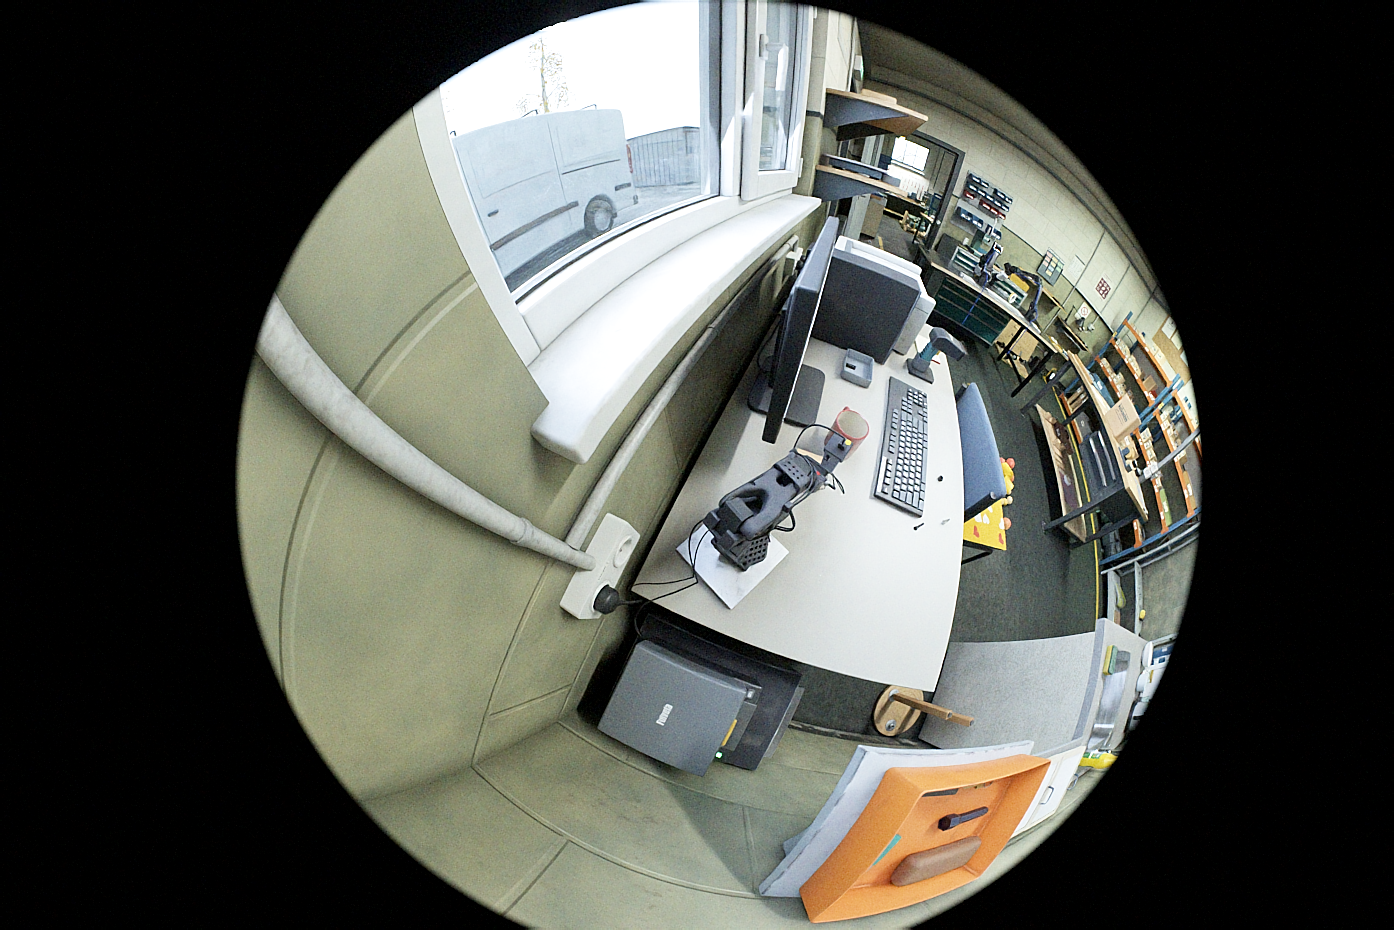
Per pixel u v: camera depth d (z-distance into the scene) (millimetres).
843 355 792
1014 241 1224
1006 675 565
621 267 269
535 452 206
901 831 111
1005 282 1435
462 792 90
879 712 896
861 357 763
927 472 616
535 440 201
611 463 315
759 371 726
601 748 355
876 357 766
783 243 648
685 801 281
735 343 626
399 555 98
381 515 83
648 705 386
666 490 568
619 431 323
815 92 264
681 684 406
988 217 1228
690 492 591
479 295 102
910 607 478
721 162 323
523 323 193
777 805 315
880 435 661
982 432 620
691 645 581
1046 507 1328
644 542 551
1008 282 1397
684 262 311
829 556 533
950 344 615
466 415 131
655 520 569
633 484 414
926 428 649
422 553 116
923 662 423
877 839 92
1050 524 1180
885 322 650
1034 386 2025
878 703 918
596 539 348
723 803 300
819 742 720
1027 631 956
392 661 82
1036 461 1520
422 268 60
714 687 405
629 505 426
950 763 152
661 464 491
